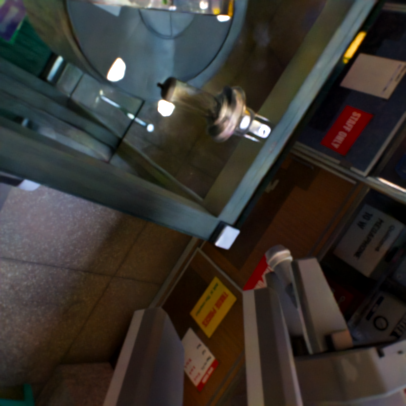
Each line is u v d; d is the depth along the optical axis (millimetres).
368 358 198
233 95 259
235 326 1486
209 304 1595
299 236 1447
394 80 1353
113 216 1473
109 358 1870
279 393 69
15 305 1390
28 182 1011
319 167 1483
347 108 1438
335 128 1445
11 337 1446
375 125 1348
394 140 1307
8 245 1262
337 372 201
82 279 1527
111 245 1536
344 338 232
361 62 1460
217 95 267
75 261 1463
